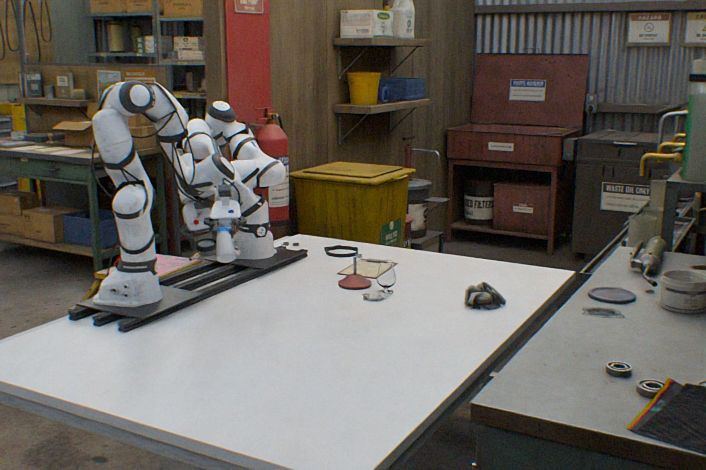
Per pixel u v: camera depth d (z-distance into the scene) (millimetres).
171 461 3067
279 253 3234
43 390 2025
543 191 6110
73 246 5542
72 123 5683
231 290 2863
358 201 4201
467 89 6746
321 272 3095
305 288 2889
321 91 4713
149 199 2544
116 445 3188
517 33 6657
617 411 1490
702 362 1723
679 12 6027
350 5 4892
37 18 8138
